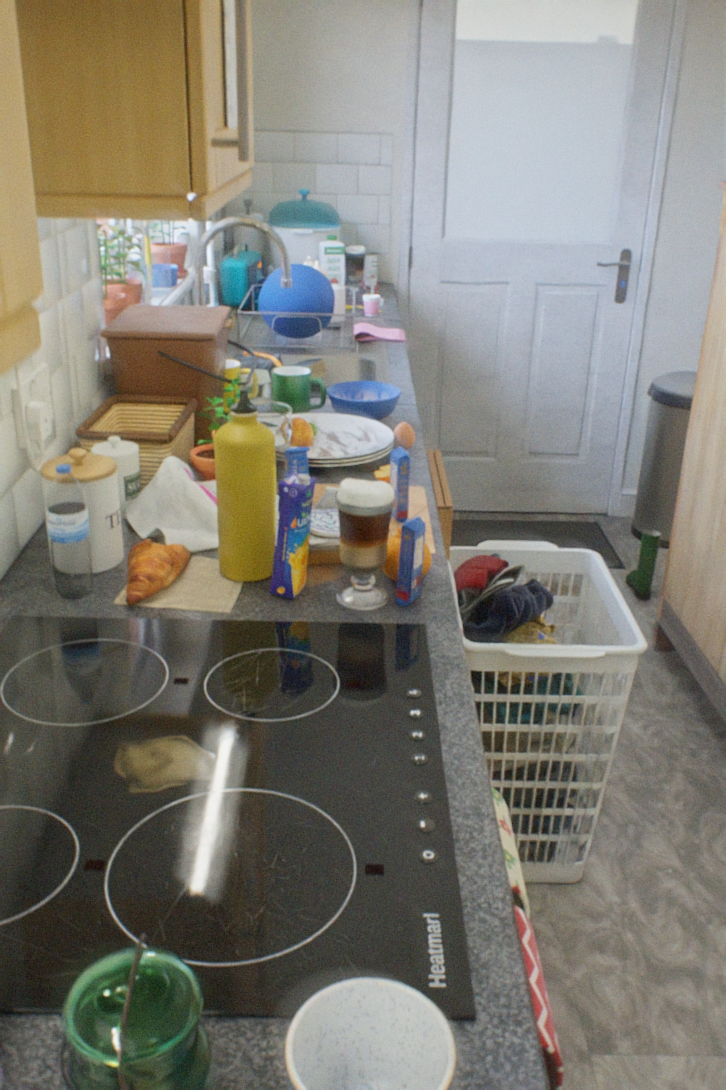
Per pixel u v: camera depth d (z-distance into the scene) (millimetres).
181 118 1028
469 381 3839
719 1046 1770
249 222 2247
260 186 3544
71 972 745
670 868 2181
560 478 3997
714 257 3655
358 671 1148
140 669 1140
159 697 1088
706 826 2312
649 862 2196
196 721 1048
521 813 2030
